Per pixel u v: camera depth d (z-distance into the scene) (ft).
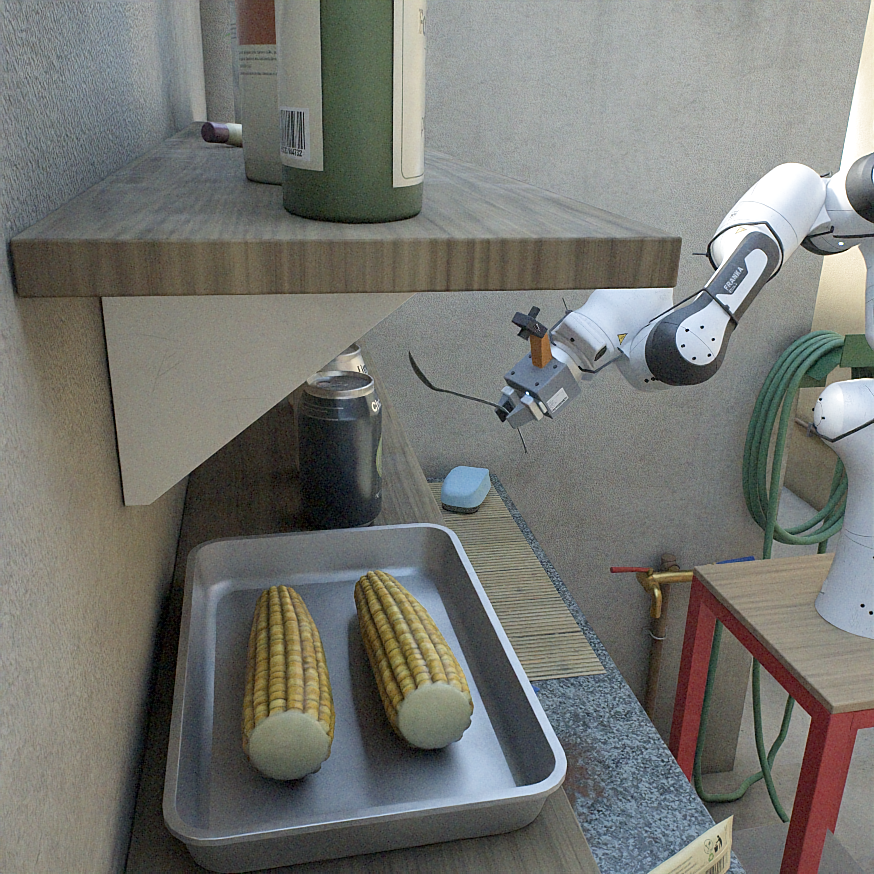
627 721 3.595
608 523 6.291
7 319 0.863
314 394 2.234
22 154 0.949
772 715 8.060
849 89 5.503
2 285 0.852
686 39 5.207
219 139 2.153
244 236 0.917
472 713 1.552
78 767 1.077
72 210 1.064
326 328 1.434
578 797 3.200
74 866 1.036
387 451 2.905
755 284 3.963
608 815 3.125
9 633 0.823
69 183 1.180
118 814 1.322
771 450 6.336
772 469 6.000
